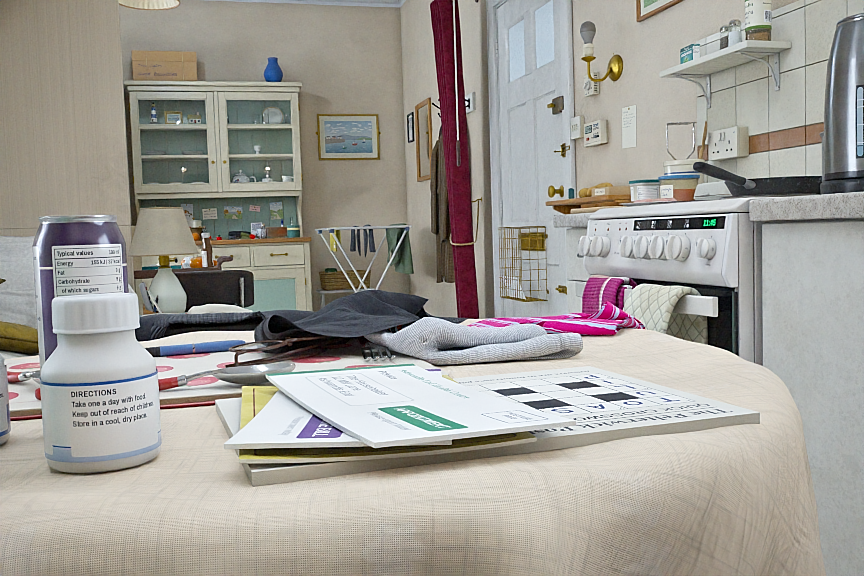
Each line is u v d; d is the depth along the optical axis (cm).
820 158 219.7
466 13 499.2
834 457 137.7
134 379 44.8
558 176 383.9
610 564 39.2
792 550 48.2
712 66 251.3
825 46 215.8
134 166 588.2
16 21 291.6
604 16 332.8
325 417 47.5
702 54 268.5
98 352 44.3
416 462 43.7
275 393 59.5
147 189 591.3
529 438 44.2
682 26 280.2
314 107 644.5
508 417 46.2
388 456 42.8
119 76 300.9
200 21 620.3
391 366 63.6
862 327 130.5
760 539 45.1
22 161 294.7
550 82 387.2
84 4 296.6
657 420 49.1
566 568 37.0
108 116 300.8
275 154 611.8
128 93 611.1
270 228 638.5
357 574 35.2
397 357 77.2
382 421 45.8
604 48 334.2
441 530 36.2
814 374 141.4
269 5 631.8
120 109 301.7
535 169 410.8
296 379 58.8
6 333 237.1
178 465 45.5
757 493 45.3
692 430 48.9
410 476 40.8
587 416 50.8
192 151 602.2
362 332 79.5
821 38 217.1
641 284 173.8
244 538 35.2
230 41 626.4
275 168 636.8
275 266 598.0
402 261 583.7
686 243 165.0
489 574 36.1
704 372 66.2
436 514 36.5
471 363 76.6
